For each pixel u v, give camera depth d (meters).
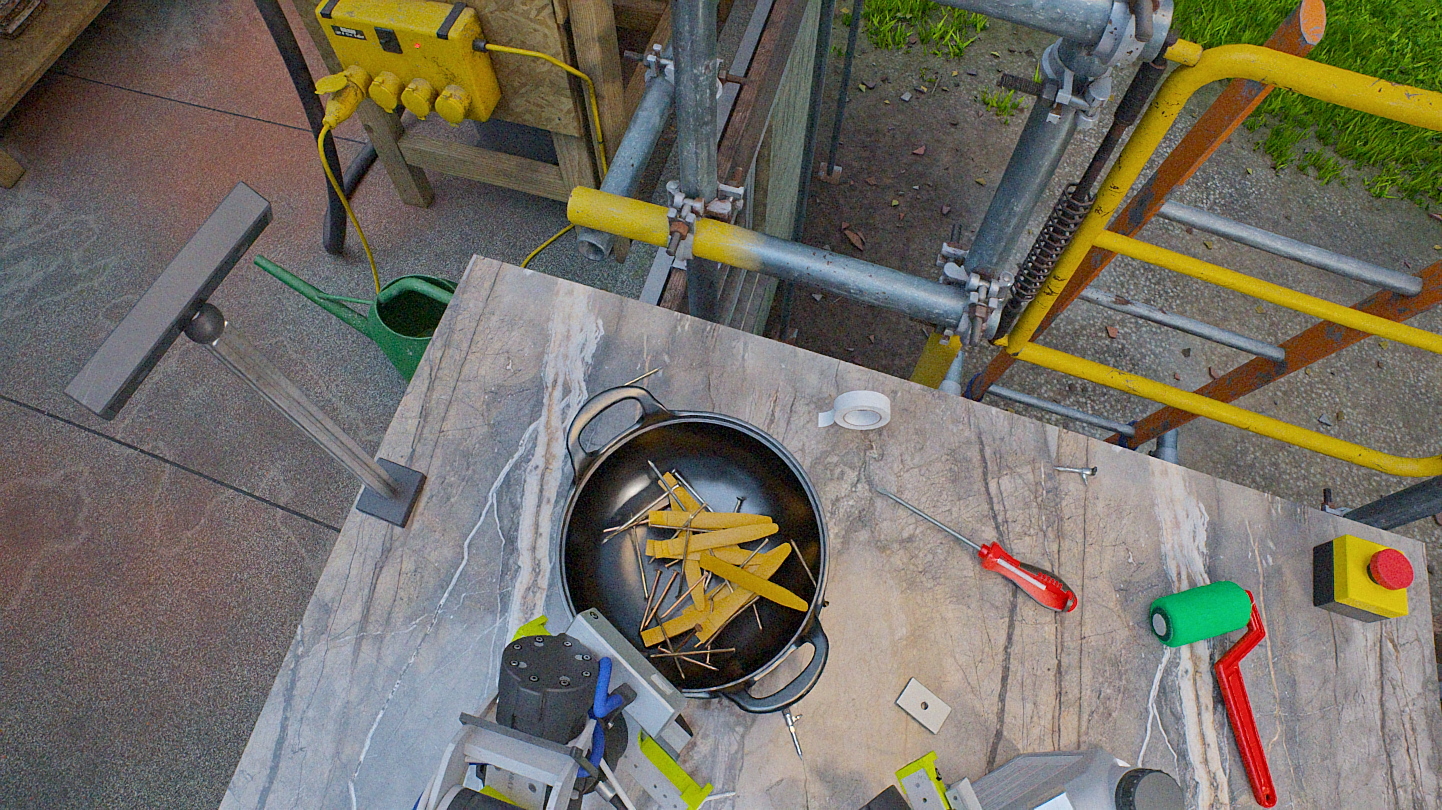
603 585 0.763
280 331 1.744
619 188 1.057
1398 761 0.704
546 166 1.639
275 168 1.943
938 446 0.842
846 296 0.954
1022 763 0.664
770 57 1.844
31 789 1.341
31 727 1.384
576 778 0.481
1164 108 0.649
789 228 4.571
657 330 0.898
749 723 0.728
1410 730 0.715
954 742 0.720
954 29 5.664
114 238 1.858
